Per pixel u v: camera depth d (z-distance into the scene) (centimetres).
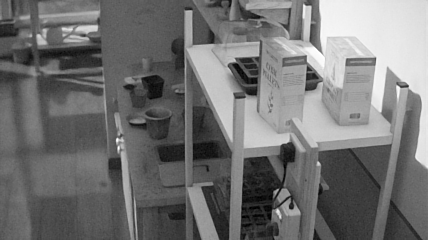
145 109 287.5
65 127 457.1
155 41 373.6
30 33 593.4
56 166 407.1
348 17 175.8
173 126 272.6
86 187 385.2
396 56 149.3
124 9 361.3
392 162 148.1
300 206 134.0
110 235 342.1
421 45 136.8
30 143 434.6
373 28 160.5
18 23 605.1
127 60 375.5
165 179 232.3
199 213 204.1
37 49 542.2
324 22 194.5
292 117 143.7
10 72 552.6
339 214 194.7
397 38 147.9
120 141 314.5
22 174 397.4
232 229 147.5
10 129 453.3
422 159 140.6
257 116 152.8
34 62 546.9
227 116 152.6
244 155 139.4
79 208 364.7
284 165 134.3
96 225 350.1
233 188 142.5
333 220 200.2
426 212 140.2
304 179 130.1
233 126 136.8
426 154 138.6
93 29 589.9
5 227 345.8
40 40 562.9
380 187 164.0
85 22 618.5
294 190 137.4
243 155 139.4
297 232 135.4
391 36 150.9
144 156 249.1
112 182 390.9
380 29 156.5
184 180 231.8
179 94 302.0
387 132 145.9
